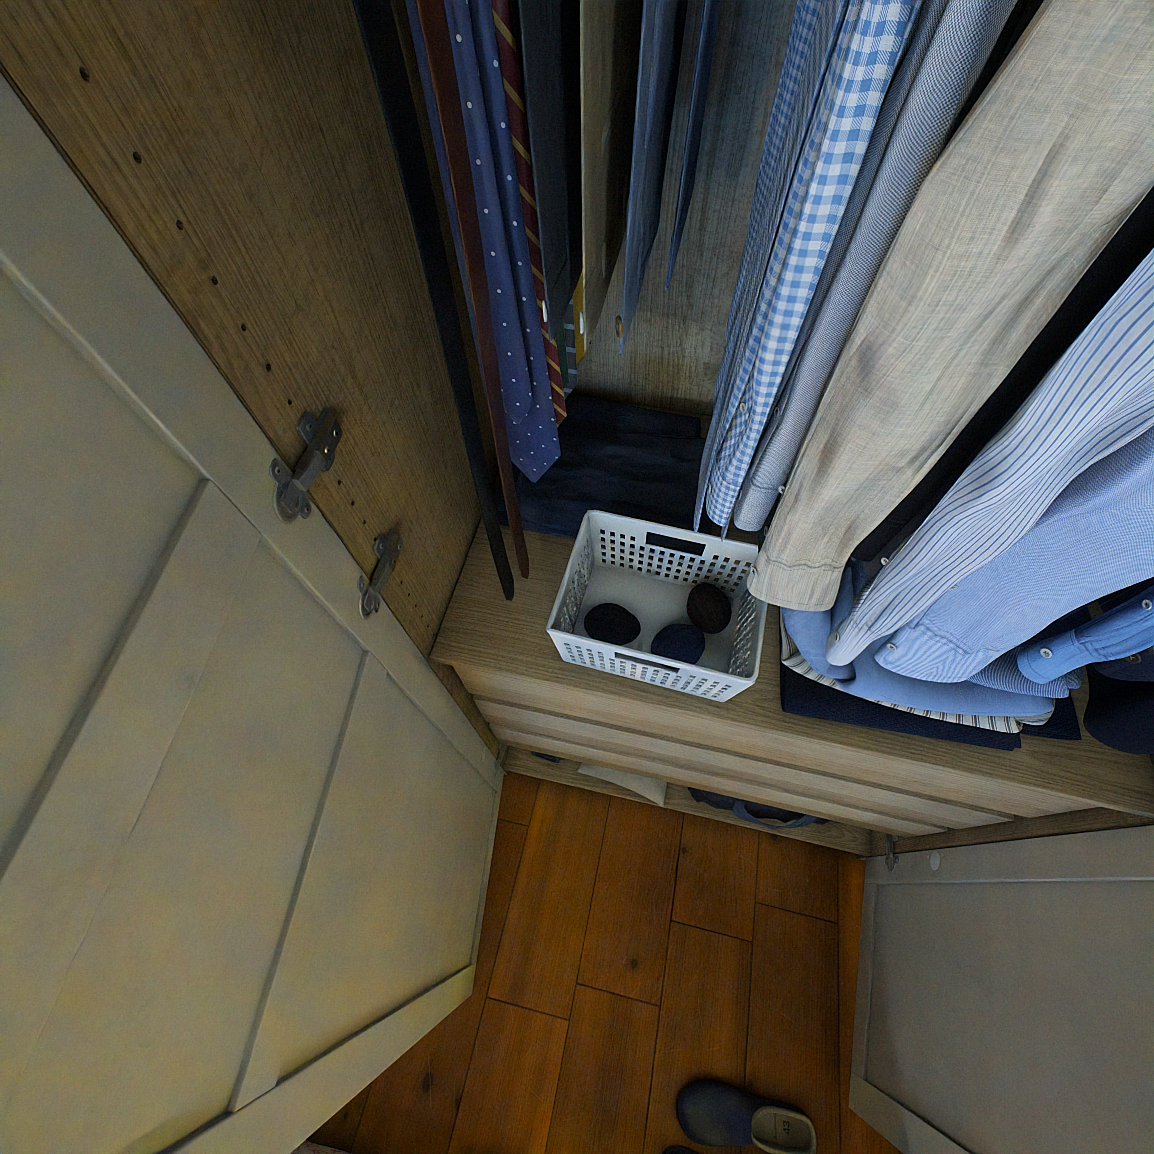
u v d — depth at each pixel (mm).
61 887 280
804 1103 1273
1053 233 221
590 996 1364
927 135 234
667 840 1523
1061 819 863
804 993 1365
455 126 345
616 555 848
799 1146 1228
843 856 1503
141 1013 345
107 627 301
